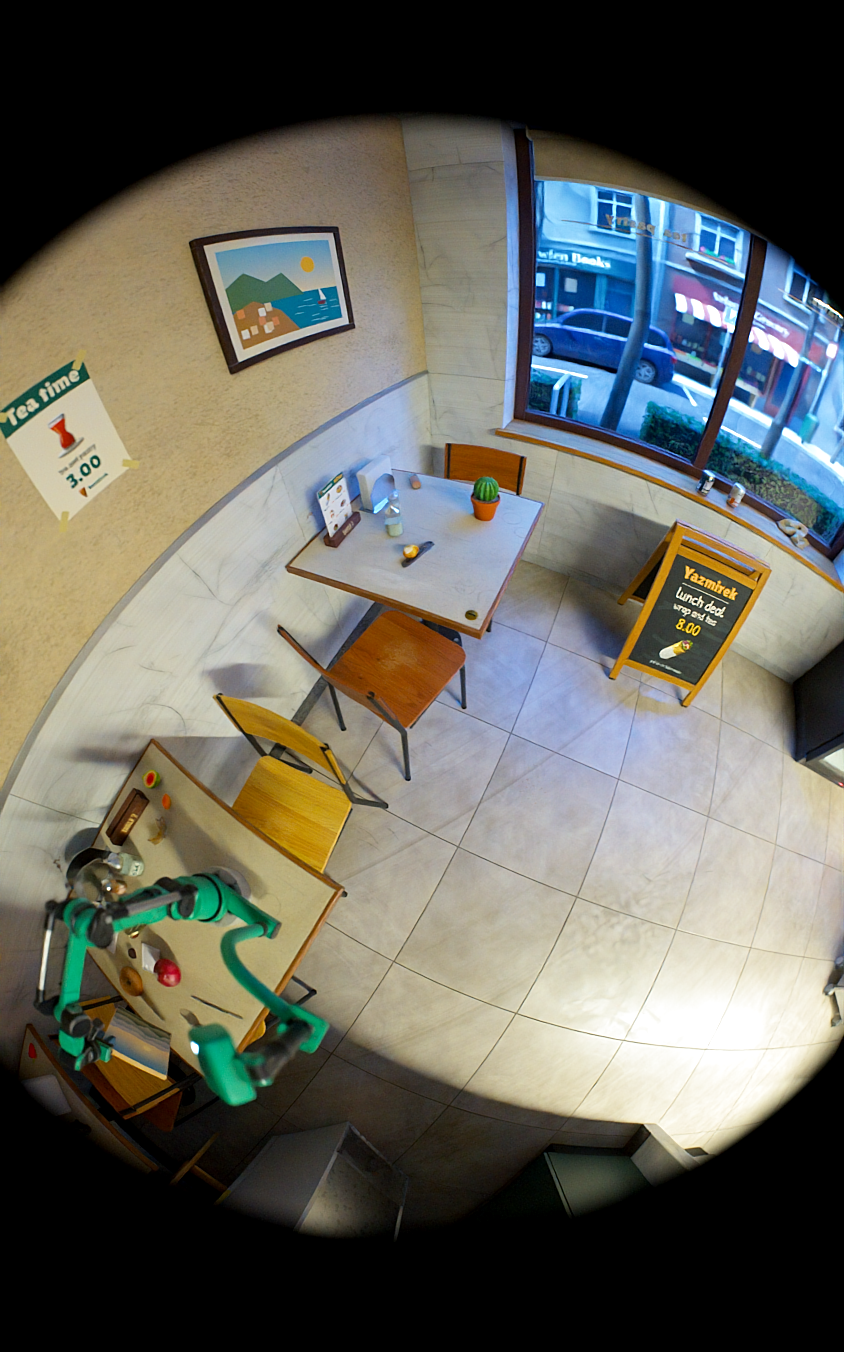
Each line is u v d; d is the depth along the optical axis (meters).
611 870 1.226
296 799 1.071
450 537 1.165
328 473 1.163
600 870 1.235
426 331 1.152
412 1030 0.976
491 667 1.760
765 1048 0.482
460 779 1.504
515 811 1.410
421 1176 0.494
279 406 0.824
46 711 0.548
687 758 1.408
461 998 1.038
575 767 1.472
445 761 1.550
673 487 1.197
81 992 0.640
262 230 0.359
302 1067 0.876
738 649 1.625
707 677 1.370
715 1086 0.474
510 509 1.227
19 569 0.405
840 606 0.938
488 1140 0.613
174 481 0.672
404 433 1.455
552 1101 0.699
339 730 1.666
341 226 0.503
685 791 1.333
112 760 0.776
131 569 0.671
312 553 1.190
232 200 0.238
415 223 0.657
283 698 1.491
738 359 0.646
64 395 0.320
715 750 1.399
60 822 0.624
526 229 0.622
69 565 0.515
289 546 1.163
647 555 1.599
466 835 1.383
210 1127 0.592
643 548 1.582
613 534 1.627
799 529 0.998
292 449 0.952
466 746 1.574
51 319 0.185
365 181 0.382
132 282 0.264
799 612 1.168
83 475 0.455
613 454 1.313
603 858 1.258
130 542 0.639
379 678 1.263
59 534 0.465
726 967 0.855
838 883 0.816
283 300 0.580
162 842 0.732
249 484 0.879
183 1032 0.470
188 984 0.545
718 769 1.350
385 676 1.265
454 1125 0.686
